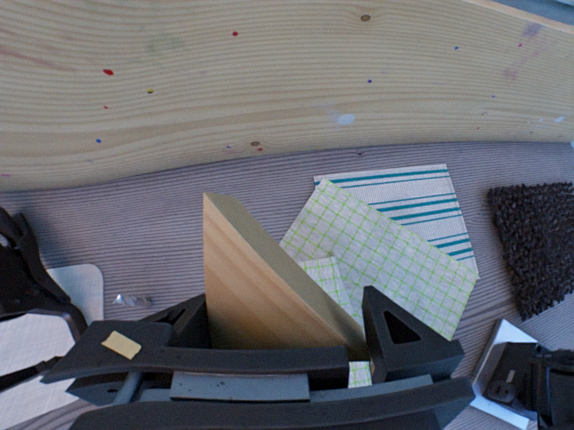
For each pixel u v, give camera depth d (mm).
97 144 277
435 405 64
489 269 445
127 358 65
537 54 302
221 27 202
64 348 274
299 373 73
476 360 390
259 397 66
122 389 62
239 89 284
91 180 338
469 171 501
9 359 264
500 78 349
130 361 64
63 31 167
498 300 431
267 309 113
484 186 498
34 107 215
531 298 420
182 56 216
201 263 356
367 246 411
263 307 113
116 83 213
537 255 461
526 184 527
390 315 123
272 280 113
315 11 215
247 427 56
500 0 277
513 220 470
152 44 191
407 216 441
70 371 61
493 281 440
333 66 288
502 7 238
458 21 247
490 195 477
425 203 455
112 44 180
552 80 360
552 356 295
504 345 390
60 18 161
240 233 114
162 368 66
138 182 367
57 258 304
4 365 262
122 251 330
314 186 428
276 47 244
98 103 226
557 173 566
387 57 289
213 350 73
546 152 579
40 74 190
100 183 350
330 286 379
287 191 416
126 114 253
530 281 426
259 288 112
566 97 410
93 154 290
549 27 257
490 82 356
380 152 472
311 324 114
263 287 113
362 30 247
